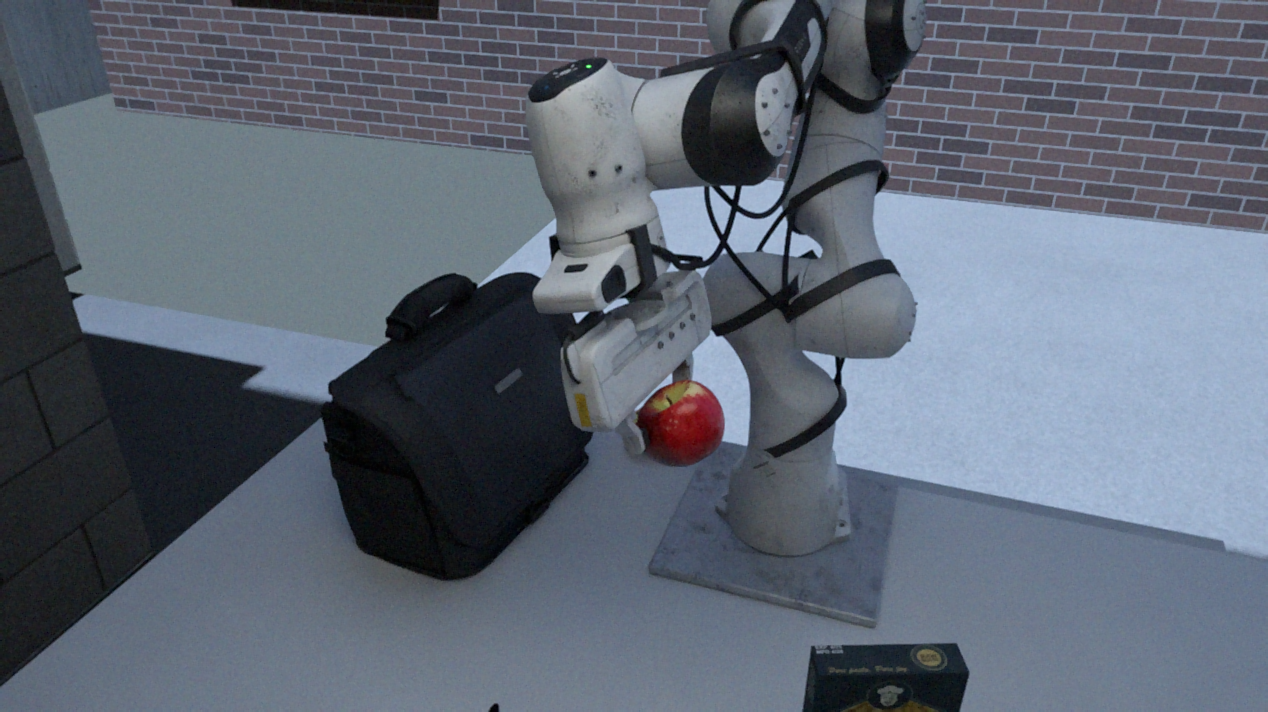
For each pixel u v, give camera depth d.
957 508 1.316
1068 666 1.063
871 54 1.024
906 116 4.481
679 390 0.830
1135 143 4.217
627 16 4.687
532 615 1.128
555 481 1.334
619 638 1.096
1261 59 3.915
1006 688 1.035
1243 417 2.851
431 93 5.244
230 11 5.415
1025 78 4.237
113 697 1.016
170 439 2.952
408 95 5.297
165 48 5.684
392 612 1.131
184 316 3.715
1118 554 1.232
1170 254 3.990
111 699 1.014
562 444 1.305
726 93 0.714
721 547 1.218
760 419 1.148
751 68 0.731
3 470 1.841
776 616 1.129
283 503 1.315
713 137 0.718
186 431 2.993
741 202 4.532
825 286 1.044
